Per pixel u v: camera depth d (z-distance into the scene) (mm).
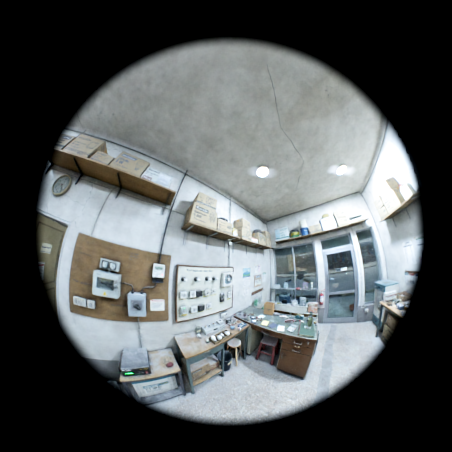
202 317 1069
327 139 631
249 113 645
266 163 1349
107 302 363
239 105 560
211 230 1287
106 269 470
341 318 877
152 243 932
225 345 1090
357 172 793
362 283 812
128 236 737
